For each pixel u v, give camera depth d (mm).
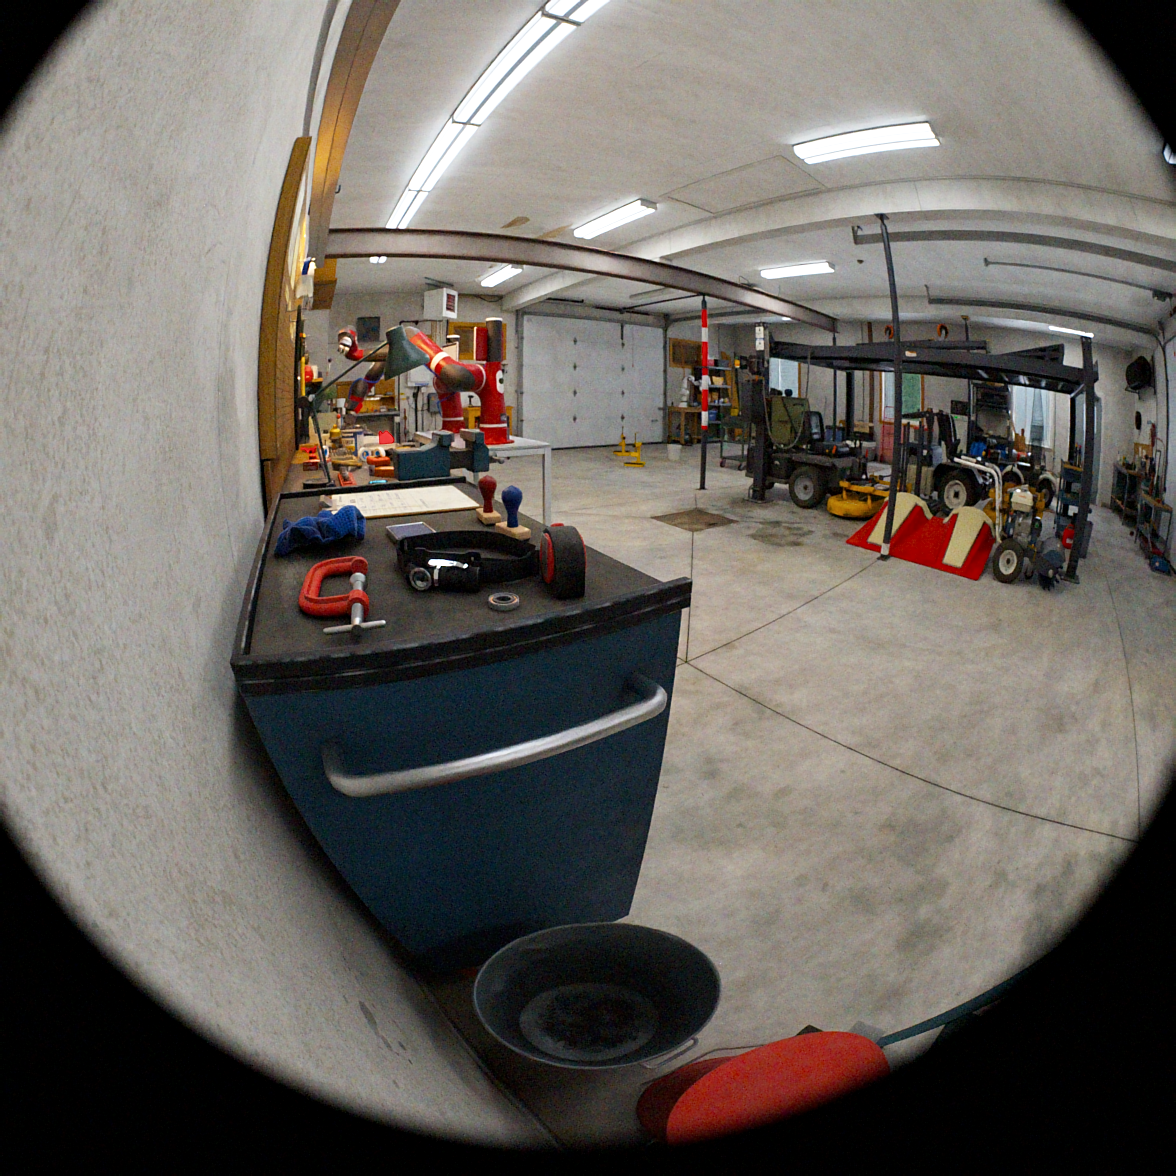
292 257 1153
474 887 430
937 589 2460
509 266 6662
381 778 300
